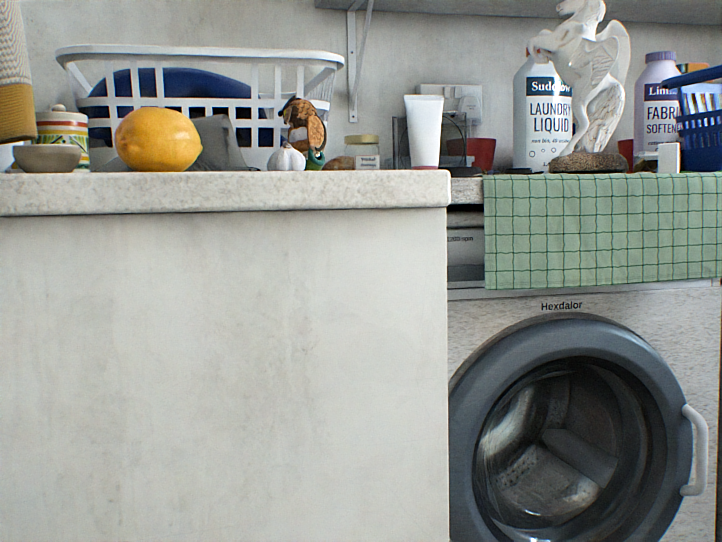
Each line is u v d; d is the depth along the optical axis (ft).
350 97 5.596
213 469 2.583
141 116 2.568
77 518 2.491
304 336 2.616
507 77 5.889
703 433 4.045
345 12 5.541
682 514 4.406
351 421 2.685
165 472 2.545
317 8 5.490
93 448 2.482
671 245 3.954
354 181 2.546
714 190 3.987
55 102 5.131
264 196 2.479
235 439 2.592
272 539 2.657
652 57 5.417
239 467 2.604
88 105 3.737
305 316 2.610
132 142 2.540
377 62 5.633
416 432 2.749
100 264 2.433
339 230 2.610
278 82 3.901
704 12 5.814
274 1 5.413
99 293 2.440
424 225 2.682
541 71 5.100
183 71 3.840
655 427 4.199
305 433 2.649
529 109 5.127
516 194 3.718
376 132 5.681
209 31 5.326
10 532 2.444
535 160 5.157
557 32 4.070
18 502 2.441
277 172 2.490
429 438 2.763
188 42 5.299
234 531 2.621
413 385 2.729
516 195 3.718
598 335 3.994
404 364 2.713
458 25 5.755
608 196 3.838
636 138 5.495
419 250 2.686
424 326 2.718
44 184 2.316
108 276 2.442
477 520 3.930
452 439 3.852
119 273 2.449
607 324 4.055
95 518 2.504
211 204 2.441
